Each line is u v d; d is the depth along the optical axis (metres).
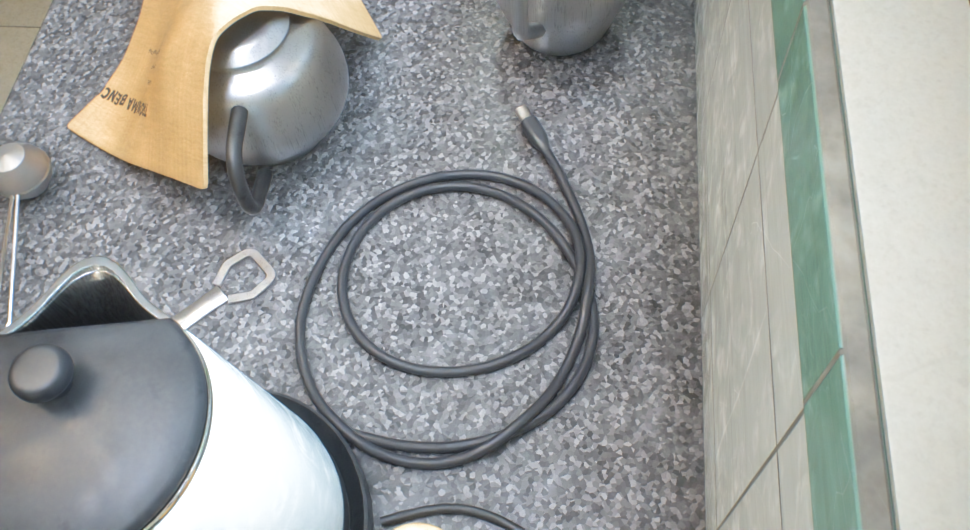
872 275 0.289
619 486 0.549
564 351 0.595
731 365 0.477
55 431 0.349
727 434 0.478
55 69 0.751
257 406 0.422
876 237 0.295
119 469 0.342
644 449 0.559
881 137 0.315
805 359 0.319
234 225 0.662
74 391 0.358
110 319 0.422
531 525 0.540
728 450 0.472
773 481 0.366
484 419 0.575
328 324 0.616
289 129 0.623
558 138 0.683
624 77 0.709
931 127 0.316
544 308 0.612
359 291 0.627
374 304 0.622
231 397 0.390
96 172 0.694
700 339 0.594
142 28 0.727
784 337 0.361
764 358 0.396
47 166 0.670
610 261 0.627
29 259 0.657
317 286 0.632
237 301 0.627
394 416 0.580
